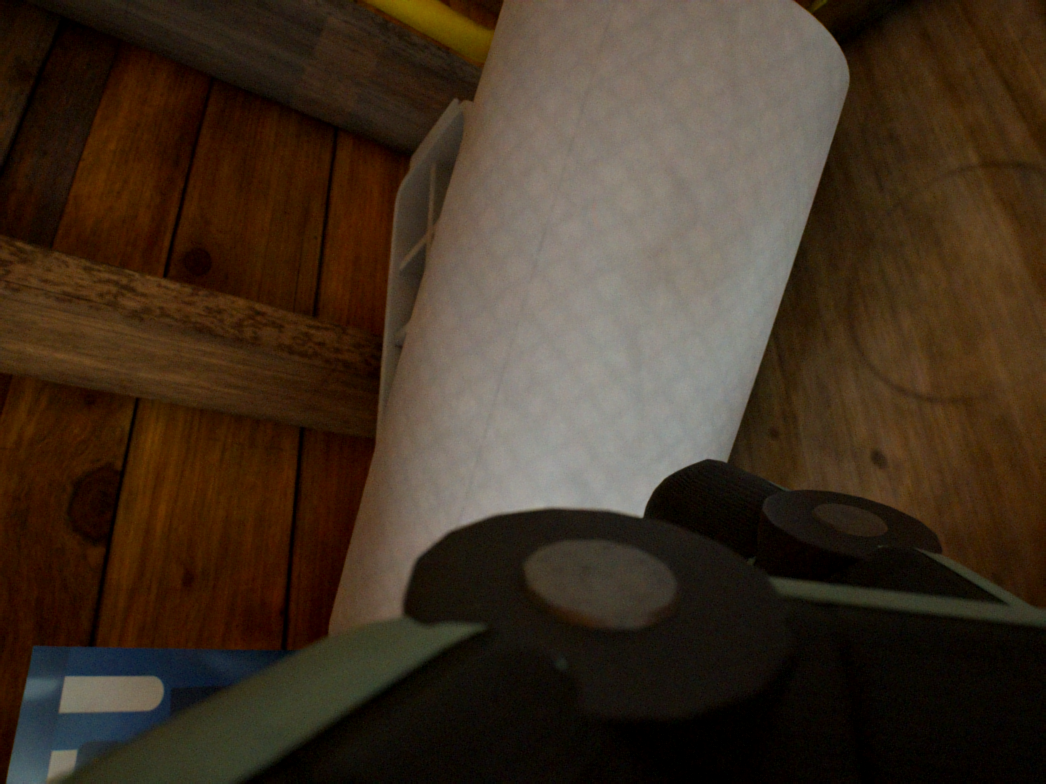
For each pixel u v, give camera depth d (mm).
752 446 239
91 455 530
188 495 567
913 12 213
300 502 625
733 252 178
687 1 163
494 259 181
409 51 720
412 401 199
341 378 552
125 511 532
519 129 180
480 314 183
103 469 532
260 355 506
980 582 71
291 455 636
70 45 636
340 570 625
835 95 189
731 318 184
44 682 281
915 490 187
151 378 532
